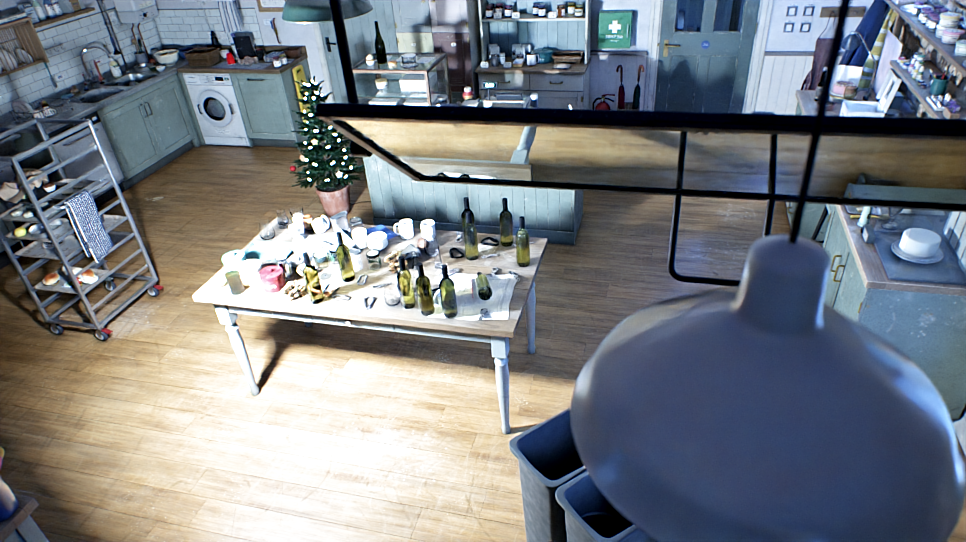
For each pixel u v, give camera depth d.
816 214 4.792
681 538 0.576
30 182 3.940
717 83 6.426
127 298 5.056
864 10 5.737
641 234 5.348
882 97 4.606
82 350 4.542
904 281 3.072
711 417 0.583
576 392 0.741
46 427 3.930
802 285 0.562
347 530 3.194
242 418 3.884
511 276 3.505
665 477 0.583
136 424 3.901
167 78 7.106
